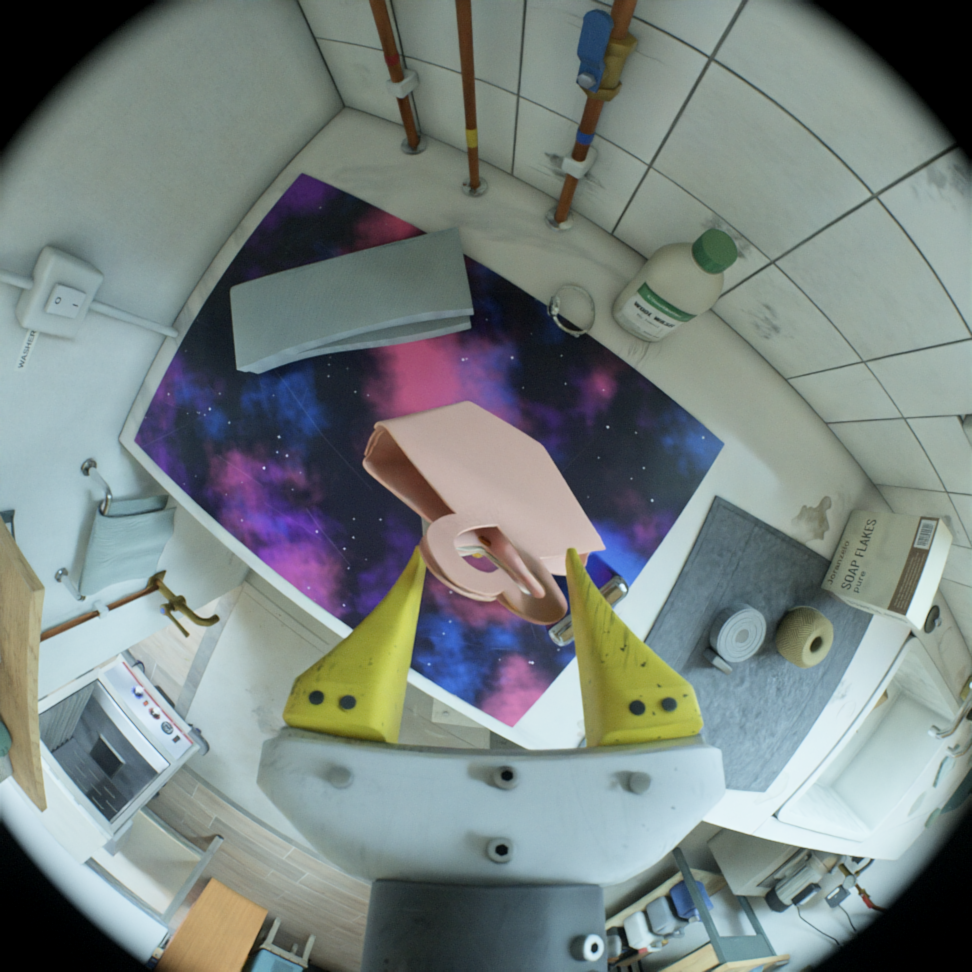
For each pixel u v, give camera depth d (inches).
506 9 7.61
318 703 3.79
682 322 14.67
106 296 13.24
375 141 17.70
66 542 18.04
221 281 18.31
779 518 18.86
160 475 19.26
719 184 10.65
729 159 9.33
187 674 57.04
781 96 5.87
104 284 12.71
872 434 15.38
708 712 19.57
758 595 19.01
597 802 2.89
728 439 18.62
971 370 7.34
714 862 59.07
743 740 19.71
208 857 53.10
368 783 3.07
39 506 14.75
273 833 59.72
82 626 22.39
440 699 19.83
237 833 60.21
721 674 19.37
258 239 18.11
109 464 19.54
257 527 19.22
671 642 19.27
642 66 7.78
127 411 19.02
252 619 55.82
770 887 42.42
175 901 38.00
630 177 13.27
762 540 18.81
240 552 19.46
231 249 18.27
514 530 6.98
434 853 2.54
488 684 19.60
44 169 6.20
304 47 11.79
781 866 41.85
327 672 4.16
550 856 2.51
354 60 12.87
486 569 19.16
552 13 7.16
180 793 59.84
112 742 46.12
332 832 2.65
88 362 14.34
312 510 19.10
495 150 16.30
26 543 14.43
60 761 40.22
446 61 11.31
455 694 19.68
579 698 19.72
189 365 18.67
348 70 13.82
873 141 4.90
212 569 42.87
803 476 18.66
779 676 19.38
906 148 4.20
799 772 20.14
